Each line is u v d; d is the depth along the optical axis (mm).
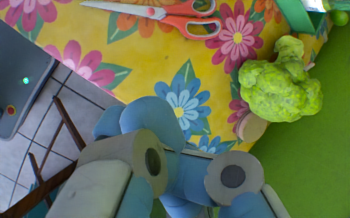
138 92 284
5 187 892
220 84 338
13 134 630
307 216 342
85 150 53
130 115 70
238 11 296
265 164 498
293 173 426
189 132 352
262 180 55
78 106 950
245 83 302
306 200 366
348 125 370
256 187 55
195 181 66
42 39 202
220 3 279
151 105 72
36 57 580
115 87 267
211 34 283
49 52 213
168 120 73
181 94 314
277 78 248
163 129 71
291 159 450
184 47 285
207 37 281
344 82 424
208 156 71
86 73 243
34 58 578
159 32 261
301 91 241
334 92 439
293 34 367
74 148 1024
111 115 117
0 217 224
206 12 265
